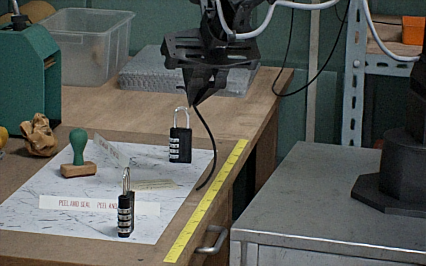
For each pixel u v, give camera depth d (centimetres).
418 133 182.8
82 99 245.1
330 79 282.7
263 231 169.3
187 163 204.0
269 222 173.1
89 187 189.9
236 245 170.6
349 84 239.6
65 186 190.0
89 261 159.9
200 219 177.3
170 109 239.6
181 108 202.7
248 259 170.5
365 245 165.7
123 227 168.2
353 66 238.8
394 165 181.9
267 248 169.7
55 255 161.6
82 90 252.5
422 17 249.6
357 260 166.6
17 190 187.3
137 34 289.5
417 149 179.5
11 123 214.8
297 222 173.5
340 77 282.4
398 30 256.3
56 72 222.1
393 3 276.8
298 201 182.6
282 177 194.0
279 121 286.9
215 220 204.5
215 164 188.4
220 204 190.1
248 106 244.1
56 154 207.0
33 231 170.0
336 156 206.7
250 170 290.7
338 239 167.3
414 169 180.0
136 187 190.5
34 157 204.8
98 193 187.2
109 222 174.6
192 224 175.1
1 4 289.7
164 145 214.6
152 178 195.5
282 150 288.1
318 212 178.0
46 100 223.5
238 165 205.9
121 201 167.5
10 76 213.1
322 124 285.1
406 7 276.4
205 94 187.9
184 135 203.1
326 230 170.6
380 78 280.6
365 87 280.0
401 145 180.7
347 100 240.3
